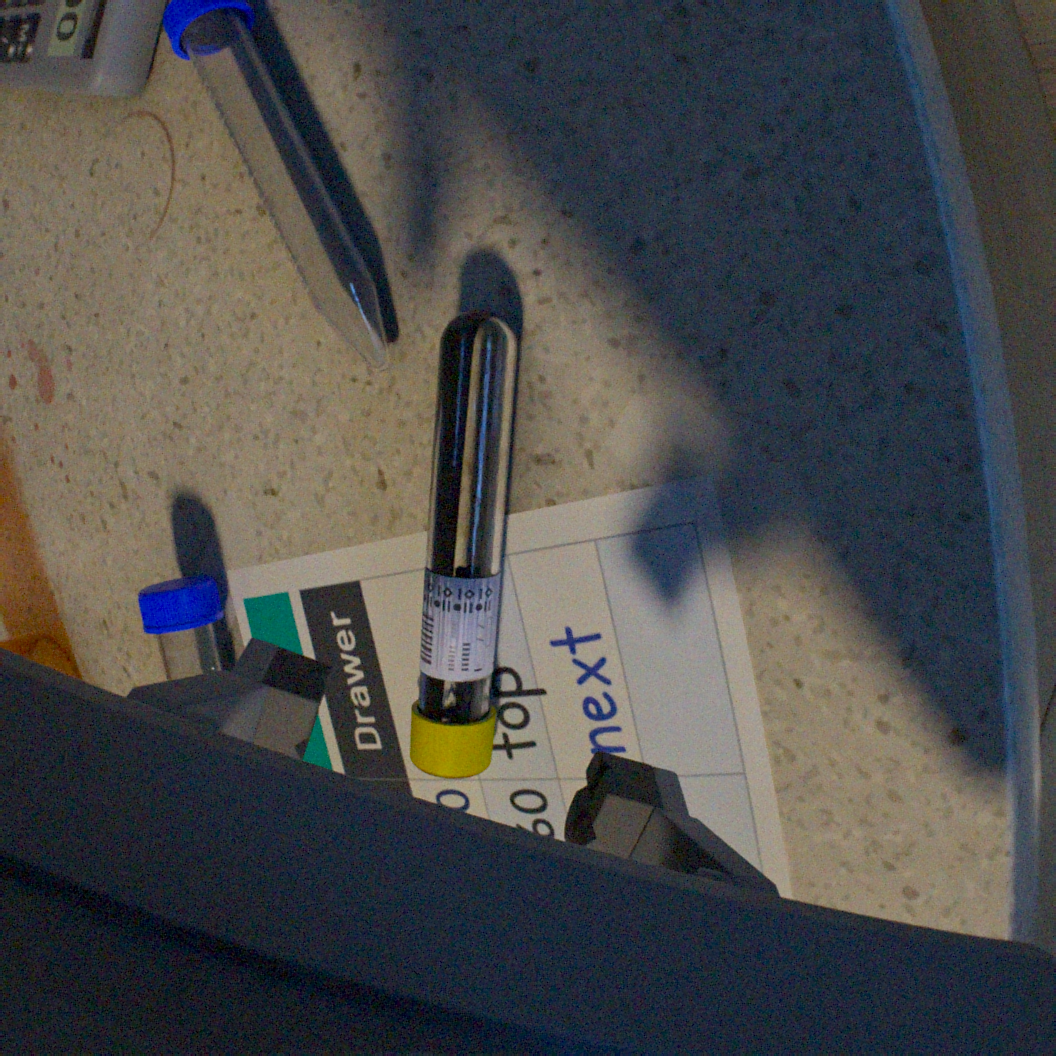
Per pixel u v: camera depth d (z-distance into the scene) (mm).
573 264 207
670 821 159
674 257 195
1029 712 187
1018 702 175
